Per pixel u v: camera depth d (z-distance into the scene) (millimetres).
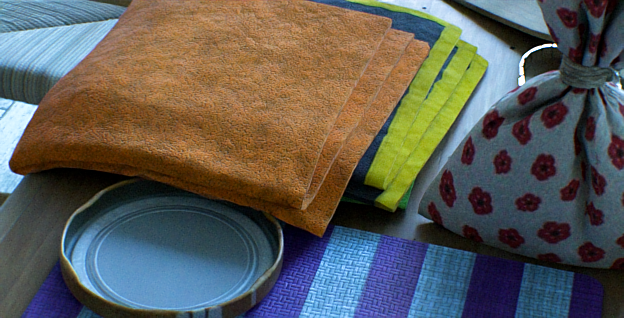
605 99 480
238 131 534
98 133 536
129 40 590
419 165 543
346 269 502
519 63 626
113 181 542
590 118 478
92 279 489
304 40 595
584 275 507
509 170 492
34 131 552
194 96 551
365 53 588
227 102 549
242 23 605
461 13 676
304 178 516
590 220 494
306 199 512
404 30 625
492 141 496
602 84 479
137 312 462
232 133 533
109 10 1332
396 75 583
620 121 479
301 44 592
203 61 575
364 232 522
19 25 1278
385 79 576
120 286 486
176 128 536
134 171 525
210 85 559
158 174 522
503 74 629
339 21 611
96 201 514
